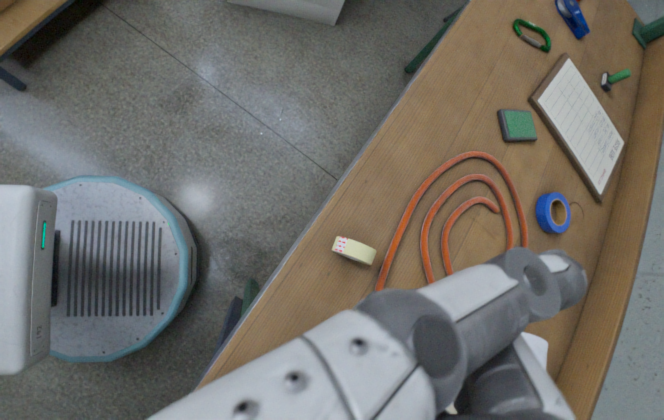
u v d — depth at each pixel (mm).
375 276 384
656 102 601
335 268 370
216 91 1219
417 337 53
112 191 832
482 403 63
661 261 437
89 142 1050
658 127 563
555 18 594
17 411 860
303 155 1294
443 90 458
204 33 1233
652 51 695
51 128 1012
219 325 1110
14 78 929
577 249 511
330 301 363
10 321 330
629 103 648
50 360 918
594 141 553
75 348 748
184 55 1196
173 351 1048
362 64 1443
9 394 860
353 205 388
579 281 86
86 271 784
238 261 1162
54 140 1011
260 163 1236
